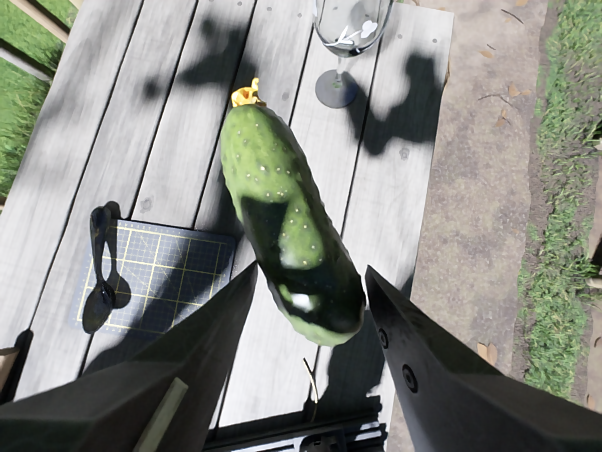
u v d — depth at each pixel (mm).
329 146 328
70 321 297
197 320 67
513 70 1167
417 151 326
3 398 292
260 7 356
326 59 345
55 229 316
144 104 337
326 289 84
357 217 315
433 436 59
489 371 54
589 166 1106
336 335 88
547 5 1213
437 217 1078
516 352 1006
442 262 1053
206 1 358
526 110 1141
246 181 88
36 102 1132
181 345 58
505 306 1028
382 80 340
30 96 1071
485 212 1080
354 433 267
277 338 297
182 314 298
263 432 280
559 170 1104
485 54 1175
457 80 1162
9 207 320
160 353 55
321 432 260
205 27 352
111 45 349
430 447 61
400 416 976
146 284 302
